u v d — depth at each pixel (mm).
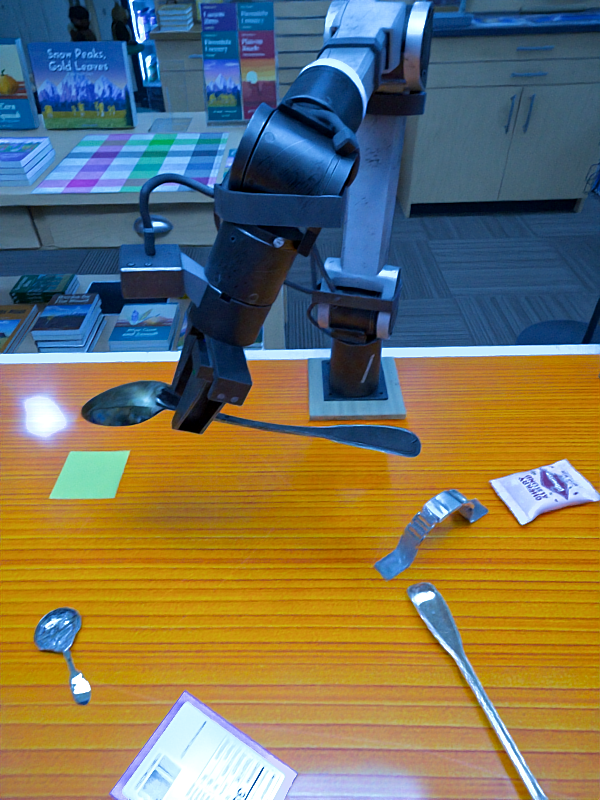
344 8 481
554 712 463
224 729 455
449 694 475
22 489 657
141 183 1363
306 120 354
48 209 1389
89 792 426
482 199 3086
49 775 435
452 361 836
